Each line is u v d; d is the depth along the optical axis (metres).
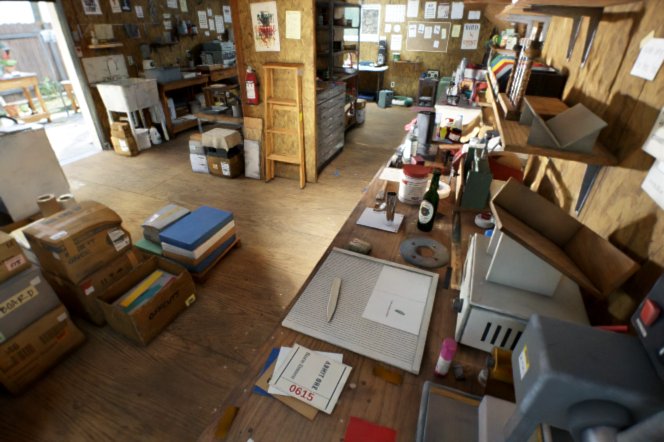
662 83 0.615
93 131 4.275
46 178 2.952
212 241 2.204
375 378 0.655
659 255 0.536
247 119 3.428
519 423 0.385
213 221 2.256
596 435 0.271
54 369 1.588
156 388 1.526
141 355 1.679
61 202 2.461
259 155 3.514
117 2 4.130
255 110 3.363
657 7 0.673
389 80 7.305
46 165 2.930
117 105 4.060
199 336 1.795
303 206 3.091
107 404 1.449
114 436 1.332
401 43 6.842
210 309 1.968
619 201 0.700
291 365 0.673
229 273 2.255
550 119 0.960
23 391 1.475
